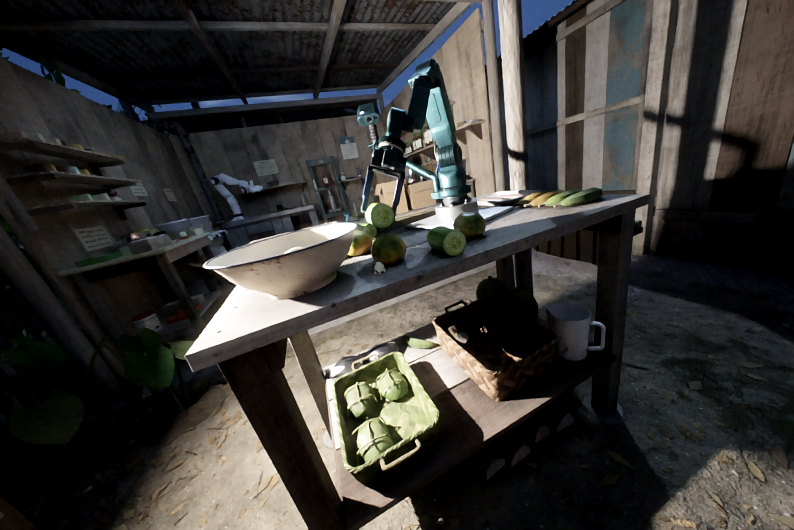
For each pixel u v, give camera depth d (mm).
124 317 1860
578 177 3376
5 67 1590
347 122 4417
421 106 624
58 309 1474
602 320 872
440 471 635
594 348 841
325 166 4439
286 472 486
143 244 1638
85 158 1829
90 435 1416
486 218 780
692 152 1781
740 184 1630
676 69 1732
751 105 1505
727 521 670
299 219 4420
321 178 4457
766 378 1000
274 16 2173
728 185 1677
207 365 373
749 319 1293
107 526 955
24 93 1659
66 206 1468
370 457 656
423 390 779
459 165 824
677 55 1709
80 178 1656
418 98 628
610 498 757
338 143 4437
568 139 3346
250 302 511
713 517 682
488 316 1143
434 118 752
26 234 1403
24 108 1626
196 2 1845
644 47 2439
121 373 1694
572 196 734
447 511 802
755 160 1550
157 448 1249
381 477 643
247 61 2853
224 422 1317
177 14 1944
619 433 917
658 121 1832
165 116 3550
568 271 2156
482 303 1138
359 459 690
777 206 1527
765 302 1382
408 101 3561
